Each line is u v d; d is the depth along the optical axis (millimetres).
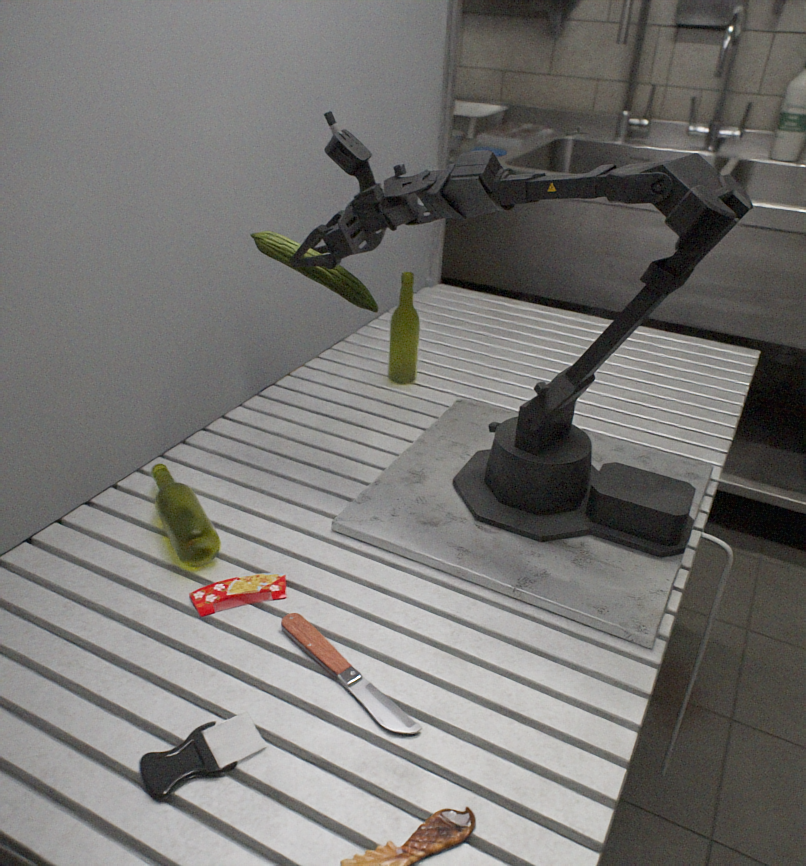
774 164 2178
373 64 1341
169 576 895
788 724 1645
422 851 622
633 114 2378
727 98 2250
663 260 831
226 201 1097
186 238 1045
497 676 788
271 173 1170
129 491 1041
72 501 989
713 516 2281
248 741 704
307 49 1170
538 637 837
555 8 2320
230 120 1062
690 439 1222
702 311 1897
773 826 1444
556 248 1994
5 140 782
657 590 890
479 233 2071
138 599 860
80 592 866
